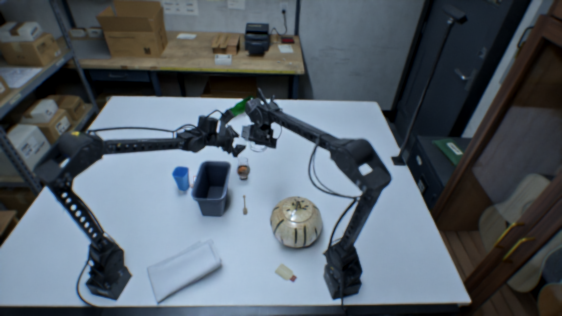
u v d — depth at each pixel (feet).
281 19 9.150
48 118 6.595
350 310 3.313
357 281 3.329
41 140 6.366
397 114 10.789
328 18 9.154
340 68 10.201
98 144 2.455
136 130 5.499
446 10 3.669
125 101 6.193
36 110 6.465
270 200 4.413
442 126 7.998
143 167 4.805
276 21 9.185
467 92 6.931
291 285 3.486
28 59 6.268
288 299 3.366
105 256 3.026
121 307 3.234
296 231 3.520
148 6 7.895
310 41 9.596
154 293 3.286
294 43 8.862
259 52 7.951
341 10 9.012
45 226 3.924
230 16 9.068
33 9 7.682
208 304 3.290
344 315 3.328
